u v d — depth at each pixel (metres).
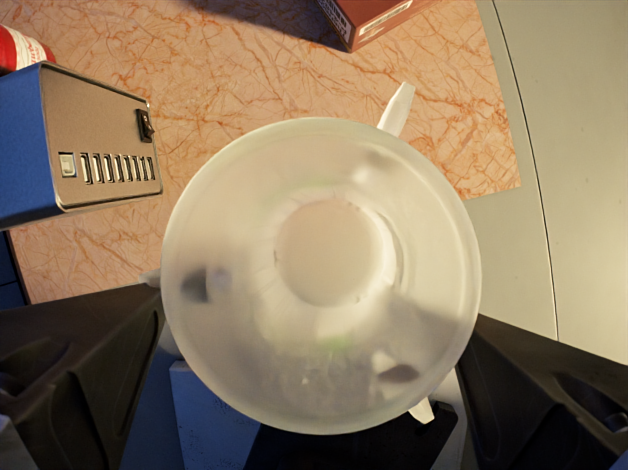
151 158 0.263
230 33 0.260
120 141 0.220
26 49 0.224
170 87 0.266
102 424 0.060
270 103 0.266
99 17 0.259
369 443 0.276
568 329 0.287
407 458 0.277
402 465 0.278
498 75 0.261
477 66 0.259
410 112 0.265
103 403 0.060
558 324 0.286
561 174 0.270
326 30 0.258
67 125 0.167
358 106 0.265
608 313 0.284
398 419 0.272
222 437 0.289
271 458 0.279
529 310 0.285
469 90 0.262
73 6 0.257
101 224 0.281
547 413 0.056
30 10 0.257
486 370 0.078
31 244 0.285
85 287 0.288
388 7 0.208
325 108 0.266
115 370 0.066
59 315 0.068
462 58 0.258
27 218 0.156
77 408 0.053
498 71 0.261
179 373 0.281
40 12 0.258
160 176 0.273
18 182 0.152
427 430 0.273
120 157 0.218
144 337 0.083
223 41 0.261
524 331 0.087
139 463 0.313
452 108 0.264
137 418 0.306
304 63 0.262
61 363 0.051
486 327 0.088
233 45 0.261
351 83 0.263
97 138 0.194
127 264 0.285
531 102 0.263
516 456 0.062
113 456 0.064
